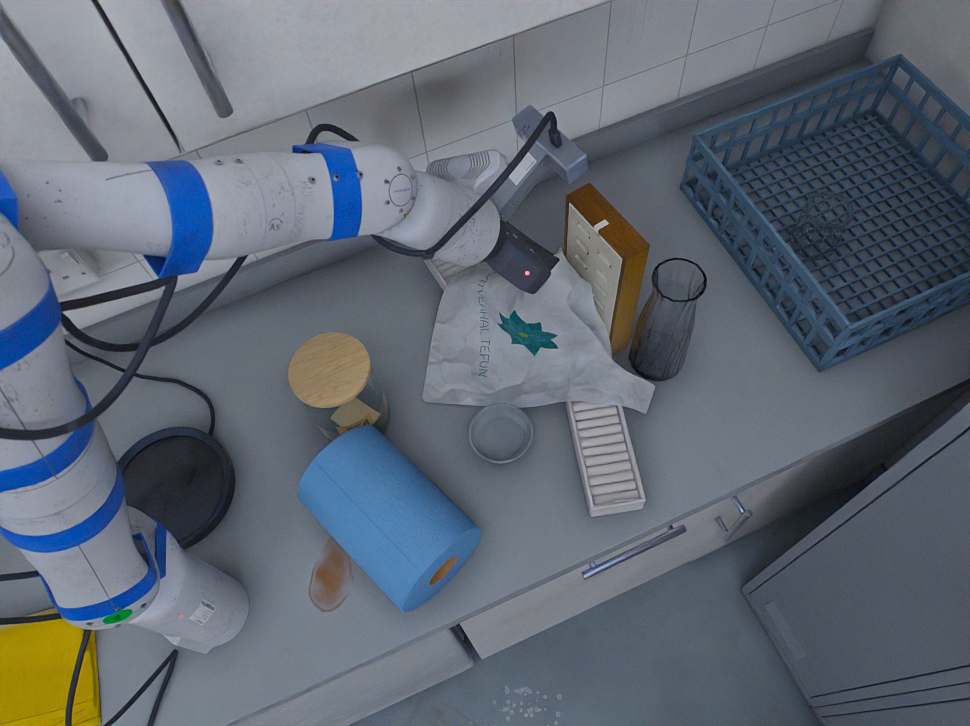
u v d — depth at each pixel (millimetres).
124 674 932
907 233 1155
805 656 1527
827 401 1033
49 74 452
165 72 525
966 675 1015
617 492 973
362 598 955
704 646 1724
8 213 386
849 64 1337
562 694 1700
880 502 1052
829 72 1331
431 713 1702
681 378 1067
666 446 1020
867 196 1186
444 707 1706
